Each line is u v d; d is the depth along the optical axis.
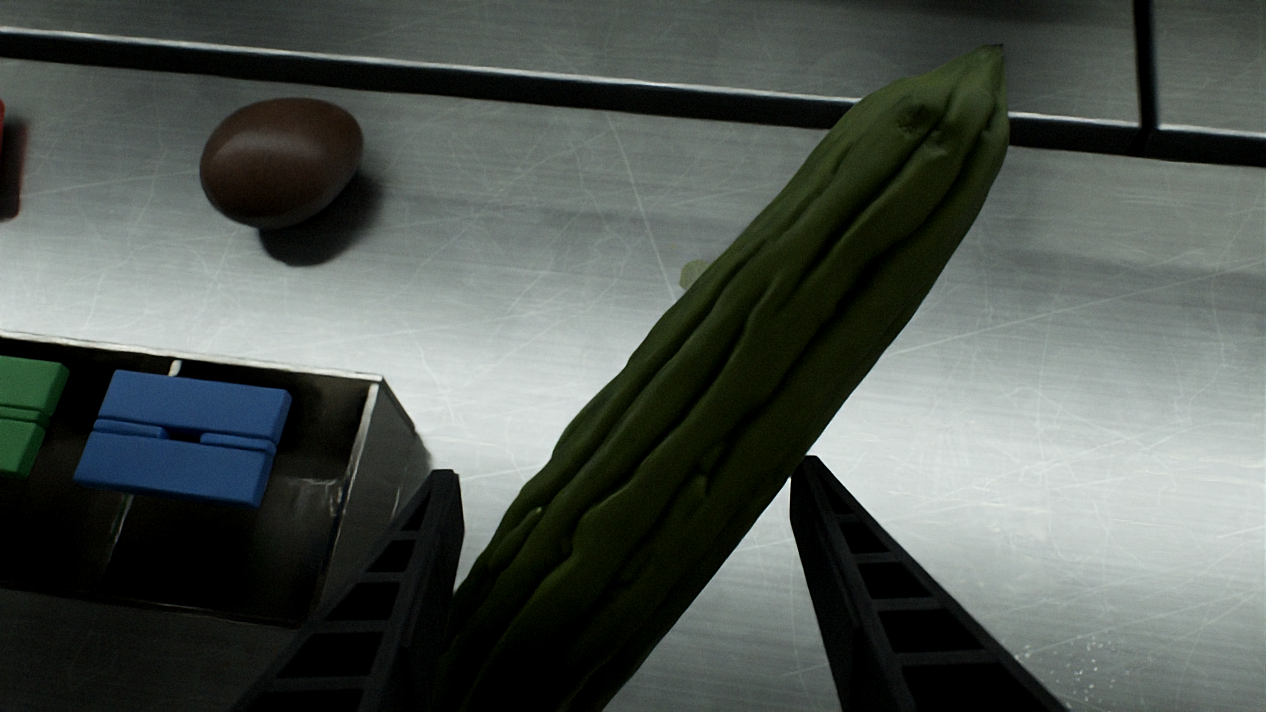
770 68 0.564
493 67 0.574
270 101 0.504
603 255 0.520
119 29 0.599
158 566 0.439
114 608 0.402
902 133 0.184
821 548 0.174
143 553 0.427
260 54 0.589
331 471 0.475
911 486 0.462
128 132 0.567
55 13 0.607
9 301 0.526
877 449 0.470
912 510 0.458
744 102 0.564
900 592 0.167
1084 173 0.526
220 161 0.489
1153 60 0.556
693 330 0.185
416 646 0.156
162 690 0.442
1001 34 0.566
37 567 0.463
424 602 0.163
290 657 0.146
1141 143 0.555
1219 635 0.430
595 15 0.586
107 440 0.368
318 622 0.154
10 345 0.455
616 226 0.527
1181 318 0.490
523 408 0.487
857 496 0.462
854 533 0.179
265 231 0.536
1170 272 0.500
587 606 0.180
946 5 0.576
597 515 0.179
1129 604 0.436
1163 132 0.538
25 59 0.624
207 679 0.443
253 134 0.488
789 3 0.582
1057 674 0.426
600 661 0.183
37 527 0.471
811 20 0.576
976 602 0.440
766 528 0.458
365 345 0.505
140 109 0.574
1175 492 0.455
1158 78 0.549
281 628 0.390
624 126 0.552
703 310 0.185
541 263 0.520
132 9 0.605
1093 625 0.434
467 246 0.526
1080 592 0.440
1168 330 0.488
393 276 0.521
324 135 0.501
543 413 0.486
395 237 0.531
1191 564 0.442
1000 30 0.567
